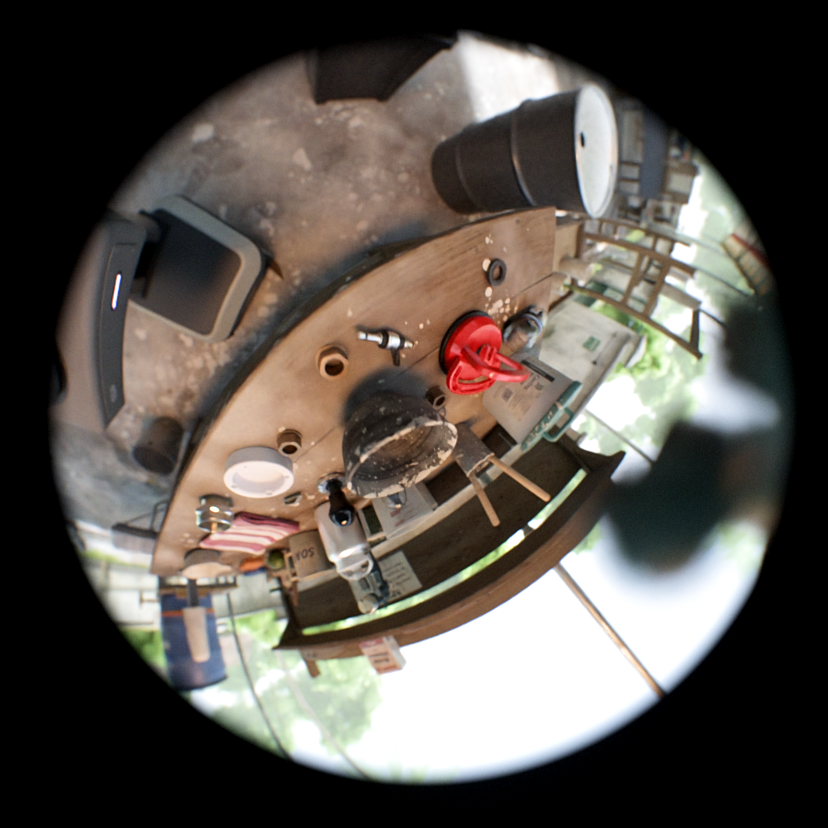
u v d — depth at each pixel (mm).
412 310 183
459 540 489
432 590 8870
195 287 255
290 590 455
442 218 702
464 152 327
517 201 428
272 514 271
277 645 264
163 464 424
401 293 163
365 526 317
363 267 571
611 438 11584
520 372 213
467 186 466
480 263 179
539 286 260
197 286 258
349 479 156
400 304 171
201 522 134
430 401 290
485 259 177
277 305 623
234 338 576
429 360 247
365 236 626
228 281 319
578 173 176
